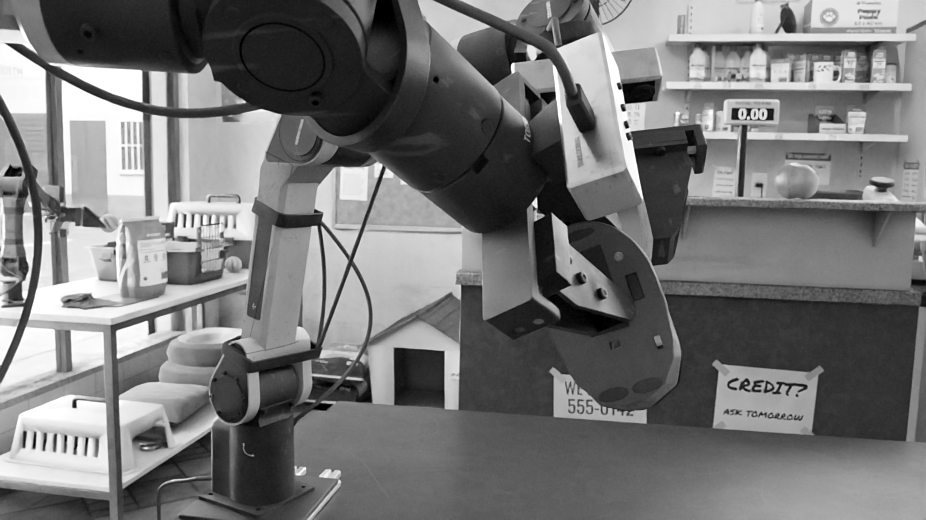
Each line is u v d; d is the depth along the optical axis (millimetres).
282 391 811
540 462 1024
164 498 2667
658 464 1025
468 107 314
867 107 3598
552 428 1163
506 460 1029
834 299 1636
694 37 3495
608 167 302
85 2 266
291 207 761
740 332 1690
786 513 879
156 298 2627
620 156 302
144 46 277
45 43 277
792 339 1672
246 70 279
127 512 2550
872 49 3521
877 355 1644
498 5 3862
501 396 1802
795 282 1657
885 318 1633
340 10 261
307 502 824
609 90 327
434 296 4088
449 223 4016
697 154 498
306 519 791
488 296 334
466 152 320
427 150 314
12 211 2452
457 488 934
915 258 1793
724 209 1667
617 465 1019
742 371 1698
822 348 1662
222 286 2956
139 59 283
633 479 972
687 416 1730
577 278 360
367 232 4114
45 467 2505
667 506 894
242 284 3127
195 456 3066
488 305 332
